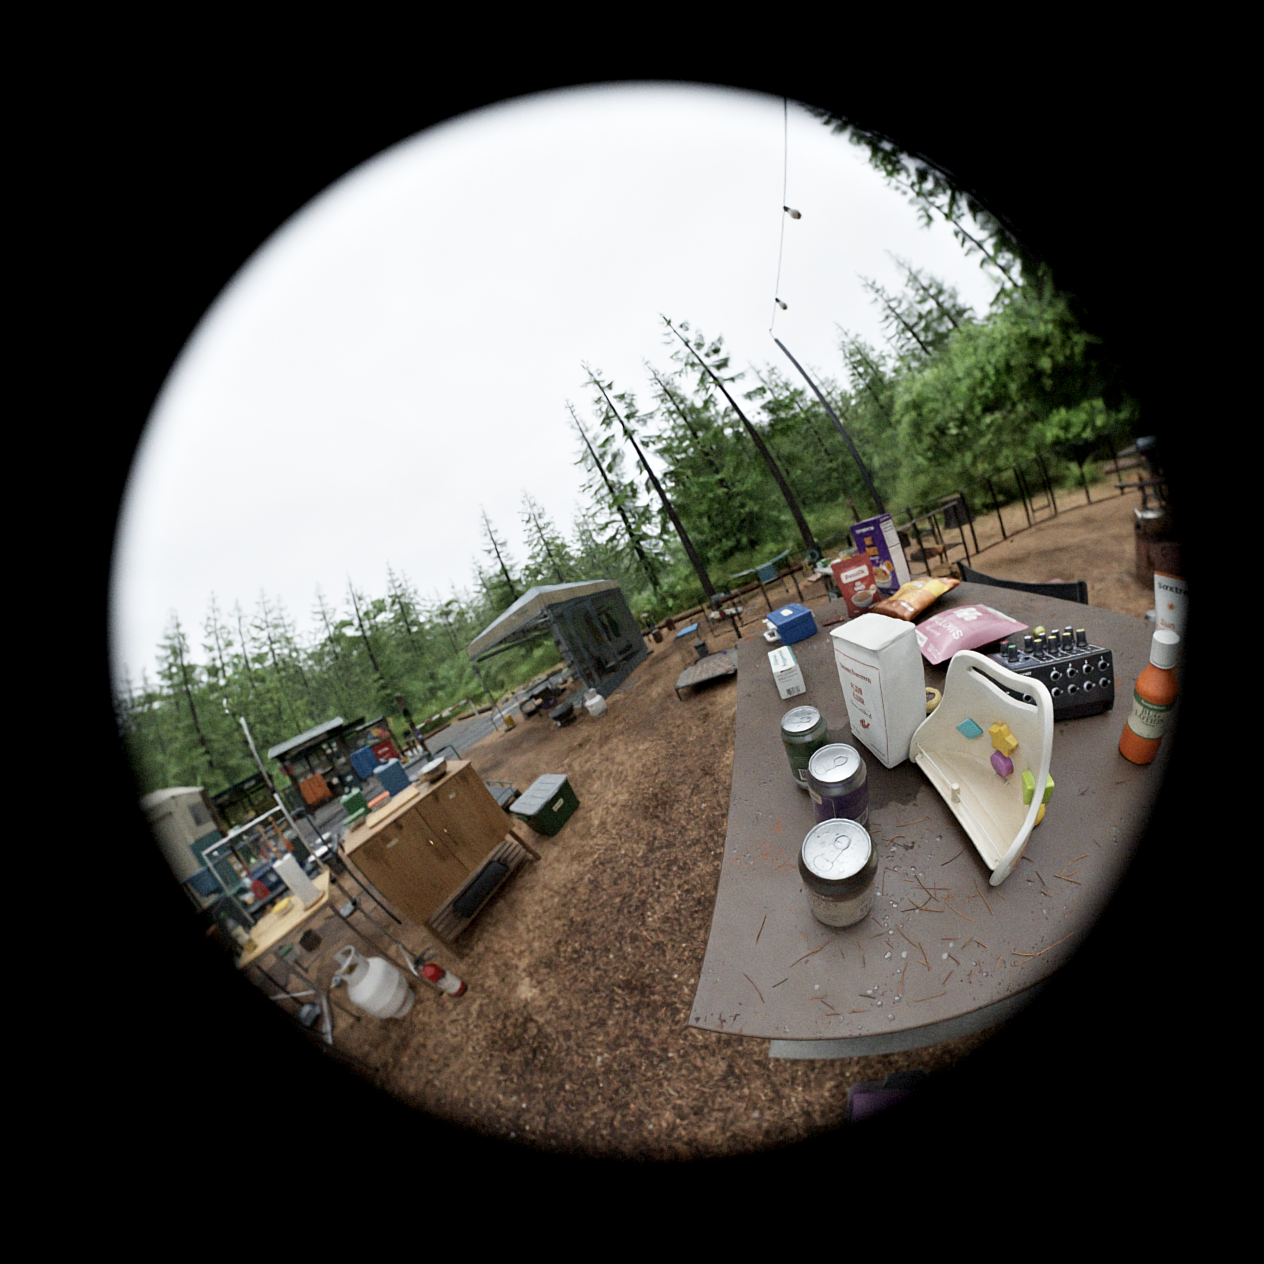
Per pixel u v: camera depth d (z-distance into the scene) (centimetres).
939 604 48.1
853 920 10.4
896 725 23.0
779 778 35.2
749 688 70.1
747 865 23.5
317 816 337.4
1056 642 10.5
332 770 431.6
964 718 16.2
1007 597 29.4
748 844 26.5
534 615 422.9
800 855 14.5
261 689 623.0
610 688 494.5
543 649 1747.1
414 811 85.2
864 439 1240.5
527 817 156.6
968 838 10.0
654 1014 34.0
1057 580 36.6
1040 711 6.1
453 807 104.1
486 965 55.7
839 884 10.4
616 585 684.8
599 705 389.9
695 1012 8.5
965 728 16.1
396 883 57.3
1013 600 27.3
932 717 19.6
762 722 52.2
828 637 72.6
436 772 108.9
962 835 10.7
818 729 27.5
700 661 421.7
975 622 26.6
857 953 8.2
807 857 13.6
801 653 73.1
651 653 704.0
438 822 92.7
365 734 580.8
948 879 8.5
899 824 17.1
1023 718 8.3
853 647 27.7
